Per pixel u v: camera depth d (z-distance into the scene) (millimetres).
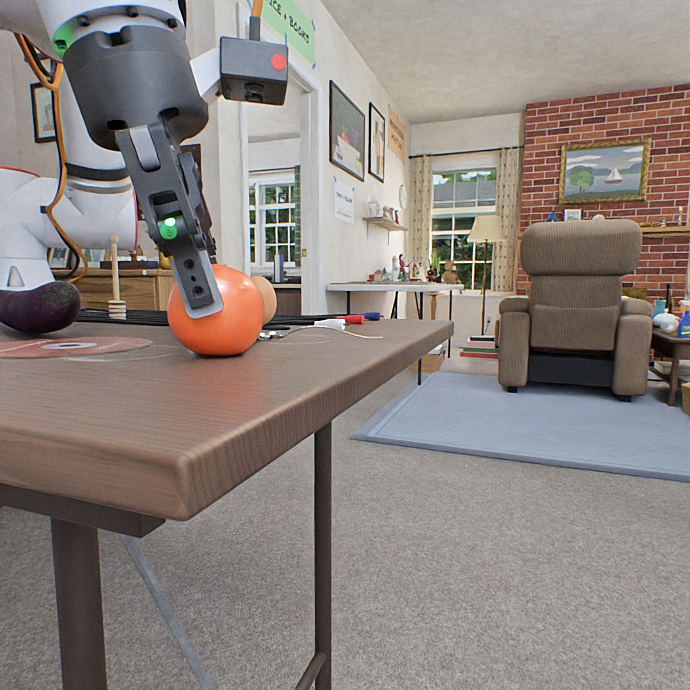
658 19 3370
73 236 809
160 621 1062
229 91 313
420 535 1427
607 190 4762
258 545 1368
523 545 1376
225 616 1078
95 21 268
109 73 267
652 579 1223
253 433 174
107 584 1191
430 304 5774
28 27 357
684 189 4552
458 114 5251
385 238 4859
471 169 5502
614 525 1494
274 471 1904
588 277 2902
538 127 4924
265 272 6508
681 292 4504
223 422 174
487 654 972
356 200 3996
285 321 548
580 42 3687
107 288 1997
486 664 947
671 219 4616
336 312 3699
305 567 1264
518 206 5299
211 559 1299
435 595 1154
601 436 2344
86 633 290
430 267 3477
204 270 284
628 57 3930
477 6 3212
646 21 3395
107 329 510
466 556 1319
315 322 531
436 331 529
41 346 364
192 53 2208
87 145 746
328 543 661
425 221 5580
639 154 4626
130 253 2315
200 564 1276
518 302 3217
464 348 4849
